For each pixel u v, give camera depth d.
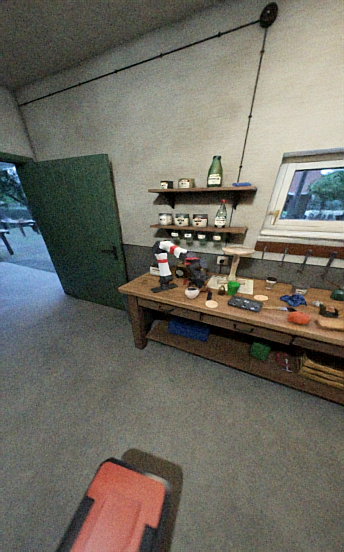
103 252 1.922
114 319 2.149
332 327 0.875
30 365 1.527
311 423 1.134
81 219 1.808
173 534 0.748
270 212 1.315
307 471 0.928
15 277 3.359
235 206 1.257
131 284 1.381
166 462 0.957
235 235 1.395
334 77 0.849
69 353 1.653
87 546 0.493
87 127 1.455
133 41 1.080
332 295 1.182
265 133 1.041
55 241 2.149
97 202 1.628
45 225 2.129
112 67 1.187
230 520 0.782
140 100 1.214
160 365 1.536
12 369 1.489
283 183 1.218
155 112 1.212
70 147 1.608
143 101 1.210
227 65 0.971
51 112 1.519
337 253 1.142
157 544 0.523
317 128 0.949
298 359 1.349
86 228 1.844
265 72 0.928
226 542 0.731
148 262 1.901
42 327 2.000
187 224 1.397
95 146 1.507
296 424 1.128
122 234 1.858
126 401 1.253
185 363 1.558
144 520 0.532
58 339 1.824
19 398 1.267
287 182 1.207
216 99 1.056
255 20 0.861
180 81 1.082
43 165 1.656
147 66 1.111
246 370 1.324
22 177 1.888
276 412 1.193
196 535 0.746
